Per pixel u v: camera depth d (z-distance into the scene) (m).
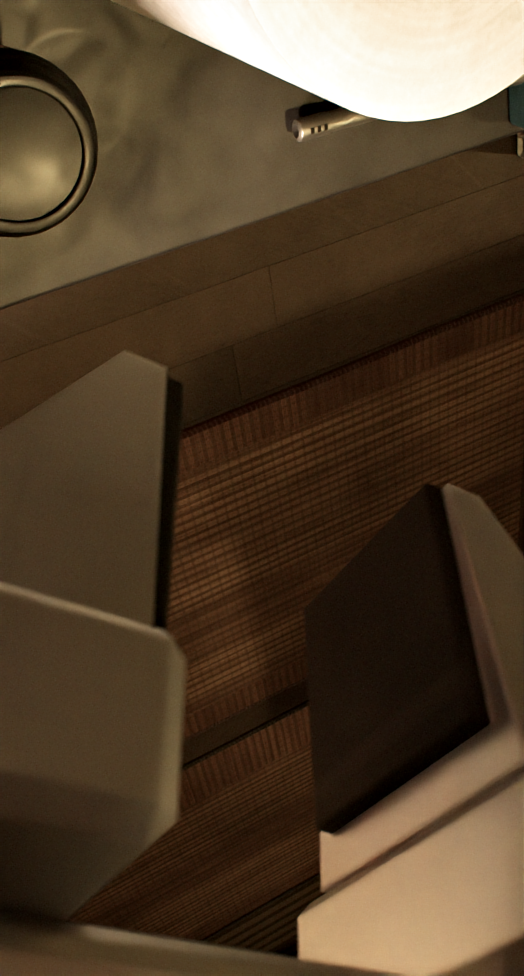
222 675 2.137
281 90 0.465
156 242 0.480
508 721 0.064
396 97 0.238
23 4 0.391
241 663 2.145
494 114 0.534
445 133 0.525
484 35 0.240
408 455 2.012
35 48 0.402
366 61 0.229
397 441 1.970
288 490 1.900
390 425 1.933
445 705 0.068
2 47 0.330
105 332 1.507
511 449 2.168
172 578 1.886
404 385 1.886
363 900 0.071
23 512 0.053
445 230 1.718
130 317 1.513
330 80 0.227
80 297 1.452
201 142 0.461
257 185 0.489
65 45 0.407
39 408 0.060
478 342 1.917
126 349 1.543
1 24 0.391
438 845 0.065
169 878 2.523
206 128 0.458
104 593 0.052
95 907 2.433
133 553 0.056
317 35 0.219
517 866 0.058
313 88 0.227
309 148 0.491
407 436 1.976
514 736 0.063
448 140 0.529
